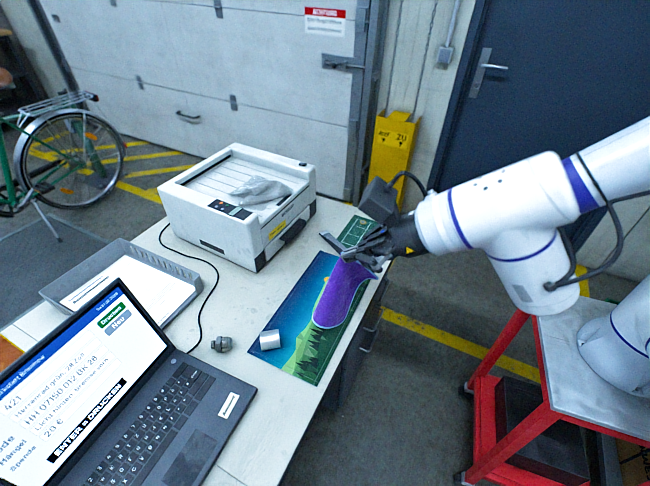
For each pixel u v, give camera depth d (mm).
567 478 1026
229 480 611
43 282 1944
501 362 1605
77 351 600
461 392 1454
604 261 2032
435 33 1733
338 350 810
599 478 1257
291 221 1076
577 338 851
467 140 2025
